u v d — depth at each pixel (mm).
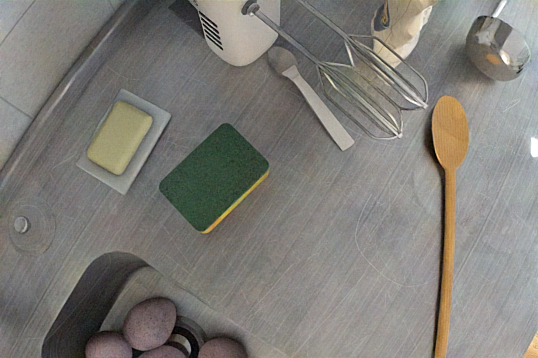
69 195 437
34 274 420
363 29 474
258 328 413
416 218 434
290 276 423
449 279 409
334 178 441
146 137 441
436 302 417
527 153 447
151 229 431
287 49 468
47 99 423
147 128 432
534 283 419
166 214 434
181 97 457
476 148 448
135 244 428
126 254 451
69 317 445
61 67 414
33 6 320
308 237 430
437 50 470
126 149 422
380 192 439
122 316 538
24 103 389
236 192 406
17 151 410
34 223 423
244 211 435
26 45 343
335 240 430
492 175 442
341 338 411
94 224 431
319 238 430
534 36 478
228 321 538
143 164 439
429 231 431
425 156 446
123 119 428
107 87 460
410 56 468
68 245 427
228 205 404
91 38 432
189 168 410
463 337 409
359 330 412
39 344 405
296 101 457
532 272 421
